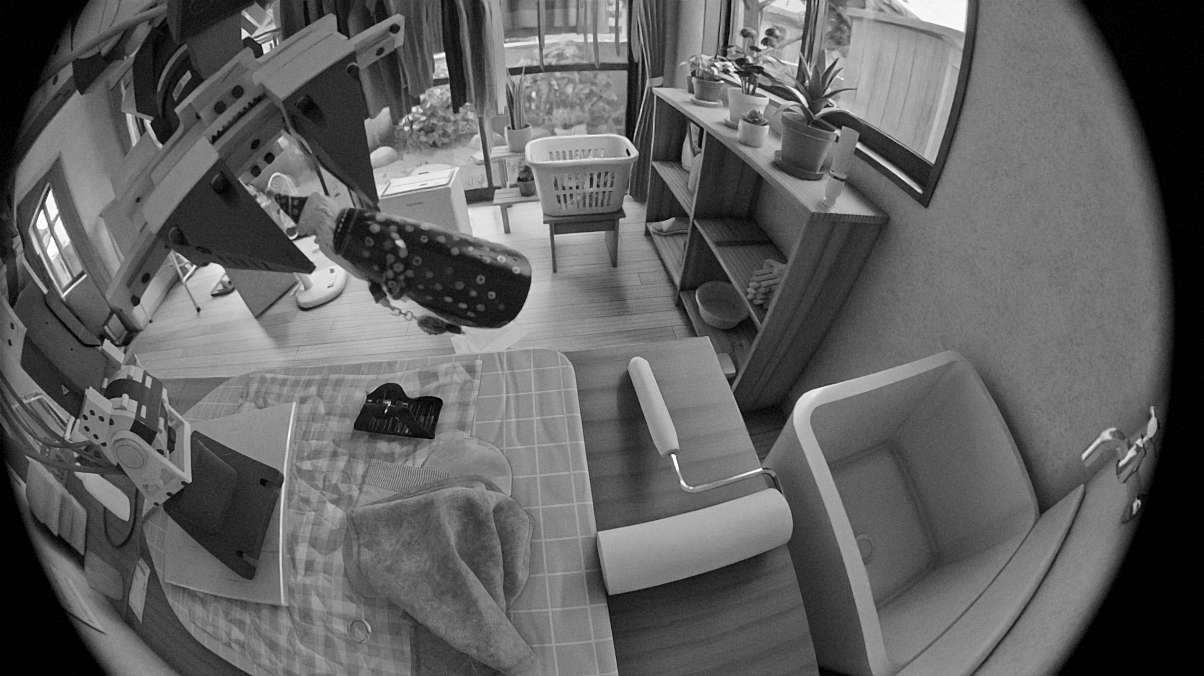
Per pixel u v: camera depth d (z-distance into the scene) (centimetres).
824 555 29.3
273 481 26.1
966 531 32.9
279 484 26.4
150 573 14.9
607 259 182.9
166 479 16.6
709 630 22.7
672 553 23.8
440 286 13.5
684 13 143.5
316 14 71.2
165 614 12.0
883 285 69.7
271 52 9.8
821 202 65.0
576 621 21.9
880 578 39.3
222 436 29.5
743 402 114.1
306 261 11.6
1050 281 23.5
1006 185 30.2
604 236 197.6
